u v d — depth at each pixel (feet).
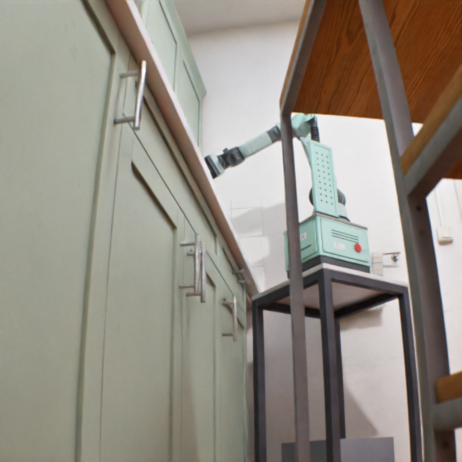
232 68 9.708
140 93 2.729
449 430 1.387
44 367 1.888
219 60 9.841
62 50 2.177
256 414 6.041
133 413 2.733
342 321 7.675
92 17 2.511
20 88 1.828
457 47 3.231
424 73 3.510
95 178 2.494
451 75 3.507
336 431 4.934
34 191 1.916
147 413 2.945
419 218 1.619
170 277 3.639
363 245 6.426
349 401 7.253
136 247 3.008
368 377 7.318
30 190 1.887
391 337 7.450
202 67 9.856
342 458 5.166
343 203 6.835
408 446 6.865
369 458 5.348
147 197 3.267
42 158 1.987
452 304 7.430
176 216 3.811
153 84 3.330
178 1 9.390
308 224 6.273
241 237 8.434
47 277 1.976
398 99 1.786
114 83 2.728
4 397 1.608
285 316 7.868
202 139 9.250
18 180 1.805
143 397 2.908
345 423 7.155
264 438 5.939
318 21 2.998
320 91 3.755
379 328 7.531
